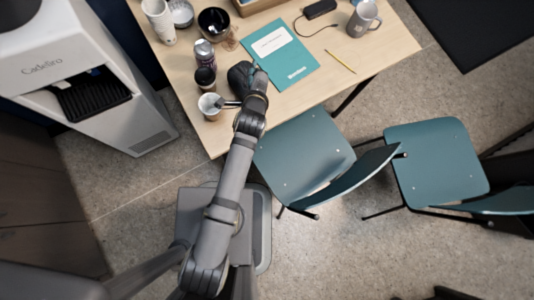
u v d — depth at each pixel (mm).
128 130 1139
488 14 1923
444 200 1097
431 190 1105
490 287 1478
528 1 1976
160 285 1339
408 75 1763
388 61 901
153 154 1493
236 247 870
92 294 245
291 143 1105
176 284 1346
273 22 889
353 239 1475
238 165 467
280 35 879
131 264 1351
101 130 1030
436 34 1852
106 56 725
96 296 246
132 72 1004
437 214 930
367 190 1549
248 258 865
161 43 844
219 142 783
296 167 1081
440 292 1393
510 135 1708
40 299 230
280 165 1075
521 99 1787
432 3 1910
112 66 769
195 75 710
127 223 1395
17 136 1143
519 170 1383
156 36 849
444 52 1830
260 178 1513
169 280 1348
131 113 1032
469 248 1520
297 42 878
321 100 845
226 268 454
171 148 1510
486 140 1694
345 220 1497
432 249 1500
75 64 694
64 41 623
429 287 1449
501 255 1526
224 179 459
